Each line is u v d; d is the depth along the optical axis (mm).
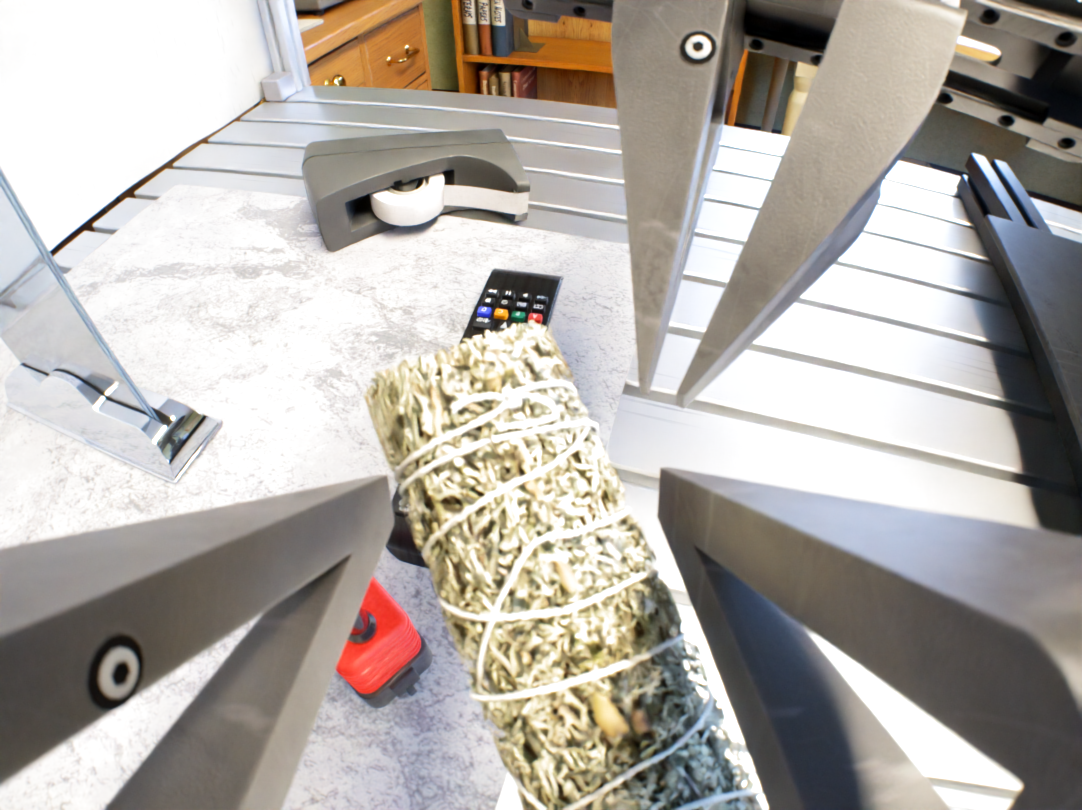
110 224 459
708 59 85
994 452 284
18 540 249
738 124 1939
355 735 200
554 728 73
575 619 76
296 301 371
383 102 611
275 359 335
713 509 75
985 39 108
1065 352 273
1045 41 83
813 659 65
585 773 72
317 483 276
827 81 80
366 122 573
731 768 76
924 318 360
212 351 340
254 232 431
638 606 86
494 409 85
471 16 1645
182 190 488
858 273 393
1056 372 267
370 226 411
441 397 87
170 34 489
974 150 1711
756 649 67
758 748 61
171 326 358
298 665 67
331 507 77
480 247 408
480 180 419
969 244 426
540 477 84
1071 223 465
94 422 279
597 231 424
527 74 1839
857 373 336
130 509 264
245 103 618
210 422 293
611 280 381
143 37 464
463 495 83
